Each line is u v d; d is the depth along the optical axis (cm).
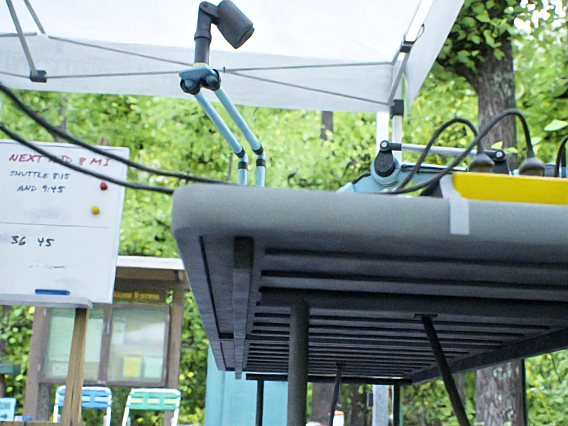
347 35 289.9
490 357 162.4
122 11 278.2
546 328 128.8
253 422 742.6
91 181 255.2
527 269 82.0
